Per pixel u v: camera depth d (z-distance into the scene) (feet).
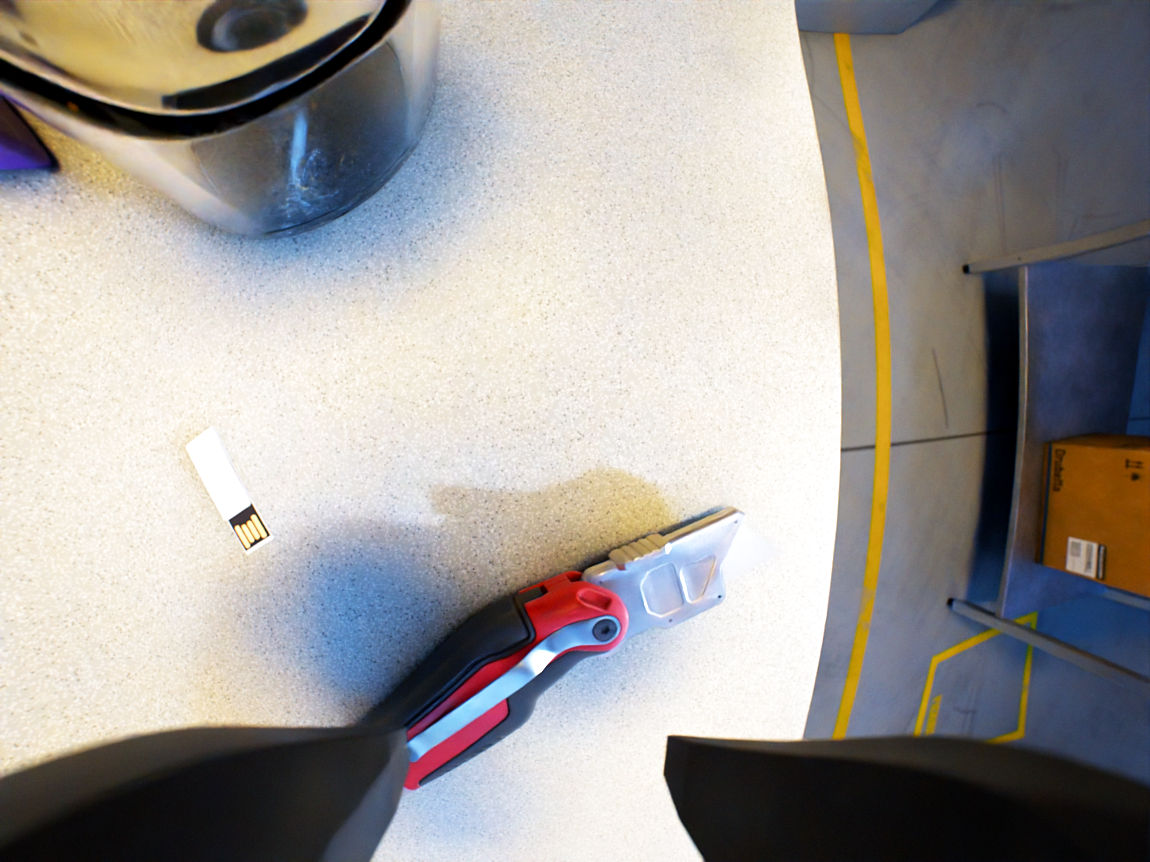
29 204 0.379
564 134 0.506
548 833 0.578
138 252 0.403
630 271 0.536
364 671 0.503
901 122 4.172
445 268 0.491
